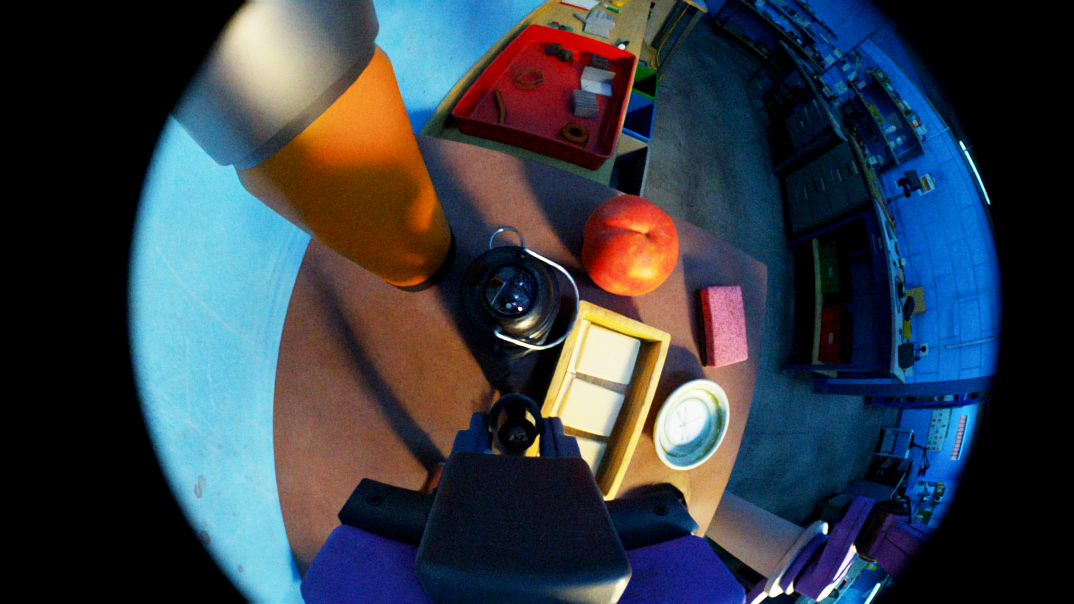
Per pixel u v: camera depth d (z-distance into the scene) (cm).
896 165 76.2
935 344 48.0
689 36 197.4
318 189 6.2
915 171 52.7
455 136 41.0
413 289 21.4
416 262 16.9
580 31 53.6
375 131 6.8
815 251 134.6
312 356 19.1
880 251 77.6
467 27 28.5
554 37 47.2
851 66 86.3
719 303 26.3
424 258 17.4
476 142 41.7
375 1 10.1
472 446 10.2
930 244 55.6
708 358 26.4
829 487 148.6
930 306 56.1
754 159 168.0
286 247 17.1
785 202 166.1
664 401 23.7
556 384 21.0
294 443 16.7
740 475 125.0
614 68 51.9
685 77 169.6
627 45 54.8
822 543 16.9
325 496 16.5
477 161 25.5
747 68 216.4
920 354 58.7
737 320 26.6
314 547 13.6
